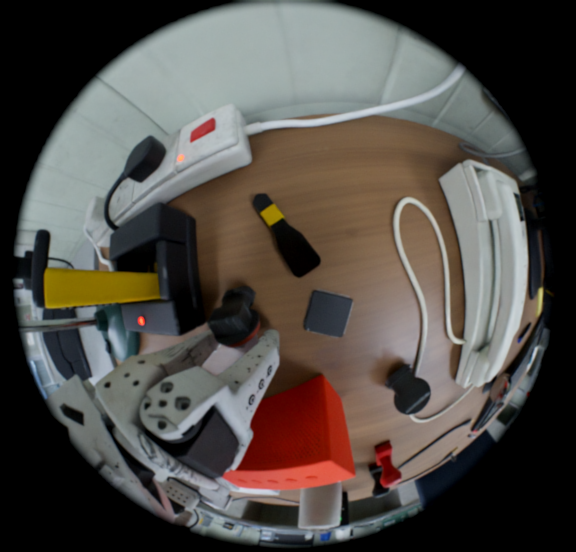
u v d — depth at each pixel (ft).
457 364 0.300
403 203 0.328
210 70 0.176
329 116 0.364
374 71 0.184
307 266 0.347
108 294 0.170
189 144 0.301
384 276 0.351
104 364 0.561
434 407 0.305
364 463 0.334
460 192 0.236
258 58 0.172
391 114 0.364
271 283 0.388
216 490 0.273
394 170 0.341
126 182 0.344
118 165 0.350
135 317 0.321
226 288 0.404
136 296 0.235
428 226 0.329
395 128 0.332
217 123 0.290
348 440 0.205
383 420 0.338
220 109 0.291
